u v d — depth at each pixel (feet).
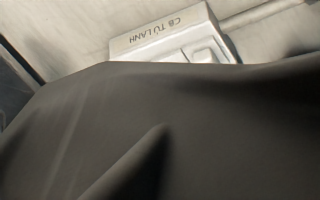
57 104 0.300
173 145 0.219
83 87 0.303
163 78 0.265
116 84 0.289
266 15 2.478
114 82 0.292
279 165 0.182
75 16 2.536
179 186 0.196
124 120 0.254
